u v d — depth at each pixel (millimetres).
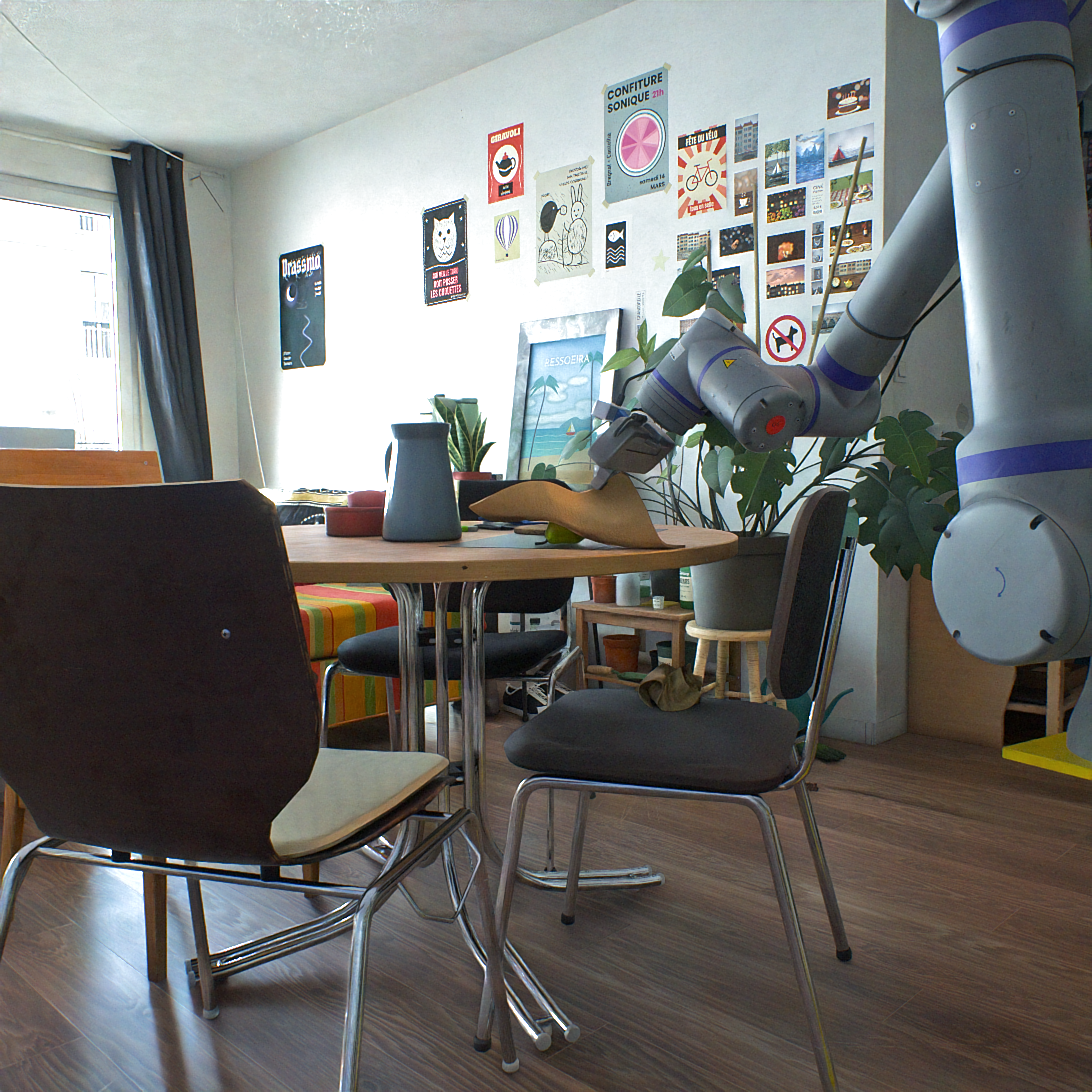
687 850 2316
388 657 2243
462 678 1838
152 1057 1515
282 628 991
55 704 1076
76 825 1119
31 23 3799
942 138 3337
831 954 1816
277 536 974
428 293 4547
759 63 3322
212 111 4742
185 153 5363
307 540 1771
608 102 3769
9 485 1033
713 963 1787
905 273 1293
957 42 1007
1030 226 962
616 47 3730
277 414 5478
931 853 2285
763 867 2214
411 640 1826
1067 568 897
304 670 997
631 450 1519
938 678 3238
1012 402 969
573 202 3915
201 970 1595
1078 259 962
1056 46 973
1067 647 930
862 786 2768
